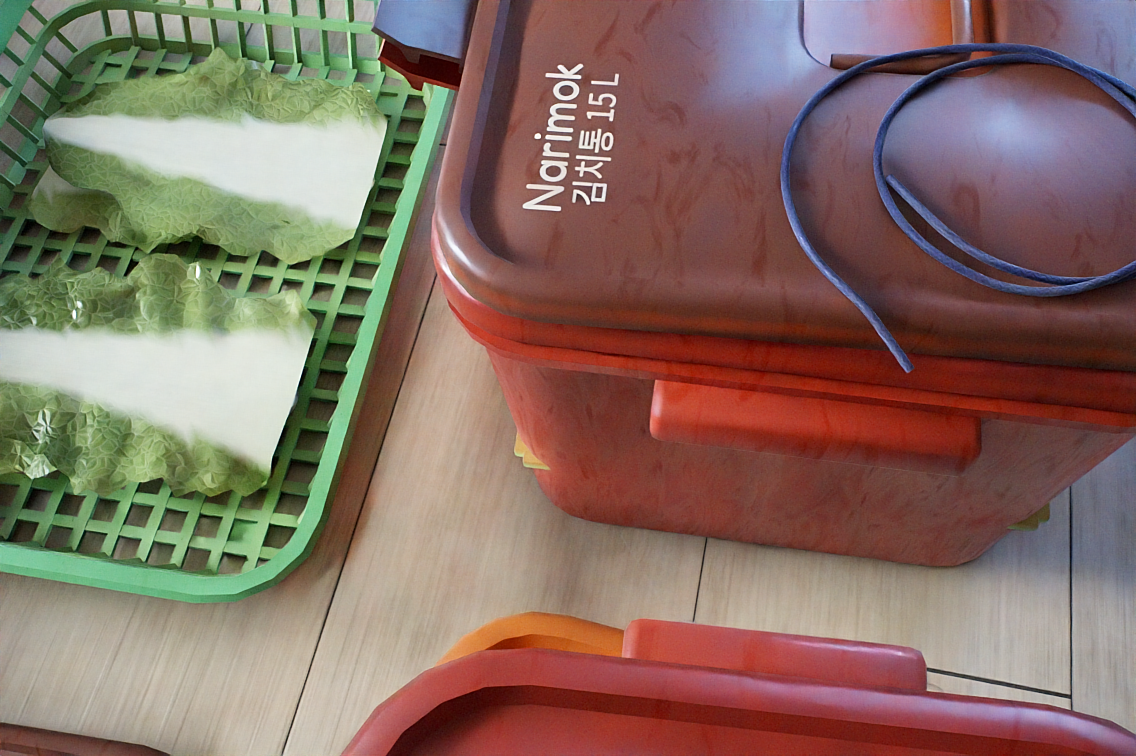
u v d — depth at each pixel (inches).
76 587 23.23
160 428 23.87
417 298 26.42
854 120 15.88
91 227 27.57
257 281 26.83
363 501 23.98
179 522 23.85
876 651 10.60
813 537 21.90
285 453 24.28
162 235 26.99
